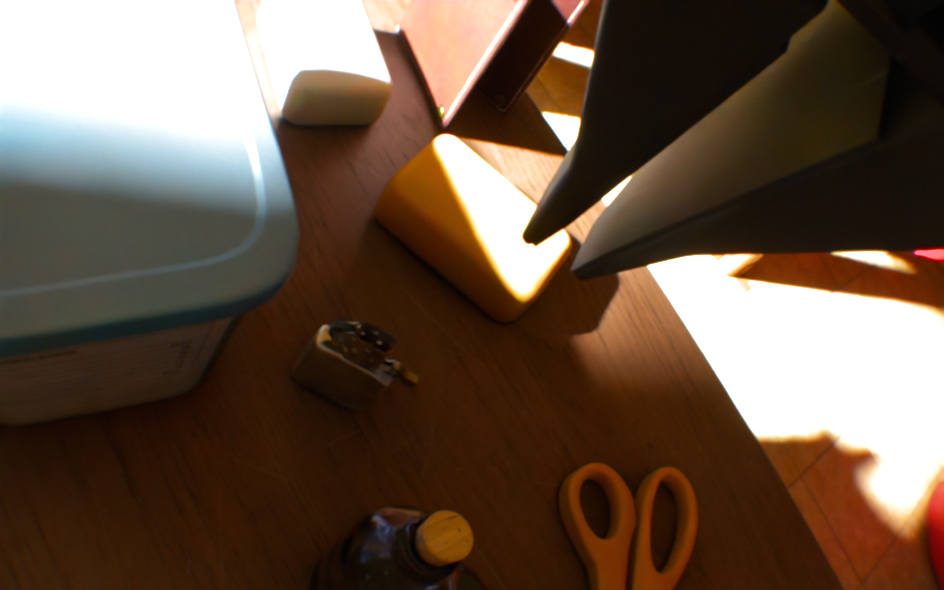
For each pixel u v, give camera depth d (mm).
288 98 383
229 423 306
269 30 401
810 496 1562
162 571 264
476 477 345
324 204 382
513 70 451
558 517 353
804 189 90
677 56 82
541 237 133
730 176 104
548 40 427
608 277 445
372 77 396
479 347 381
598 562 337
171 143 237
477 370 374
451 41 425
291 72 378
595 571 337
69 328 191
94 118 227
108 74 238
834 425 1714
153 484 279
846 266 2085
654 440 401
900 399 1904
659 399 417
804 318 1857
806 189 90
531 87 1811
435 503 330
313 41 390
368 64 400
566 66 1922
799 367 1753
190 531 277
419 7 446
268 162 248
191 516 280
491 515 339
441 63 436
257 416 313
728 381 1615
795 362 1755
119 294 202
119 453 278
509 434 364
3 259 191
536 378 387
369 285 371
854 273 2089
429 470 337
